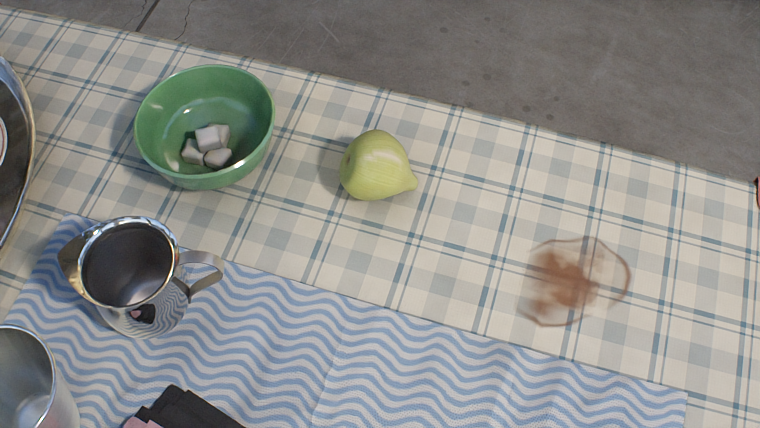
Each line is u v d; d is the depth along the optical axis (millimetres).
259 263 524
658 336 488
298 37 1661
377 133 523
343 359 485
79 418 457
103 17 1716
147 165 570
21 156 574
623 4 1705
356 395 472
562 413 462
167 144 563
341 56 1628
